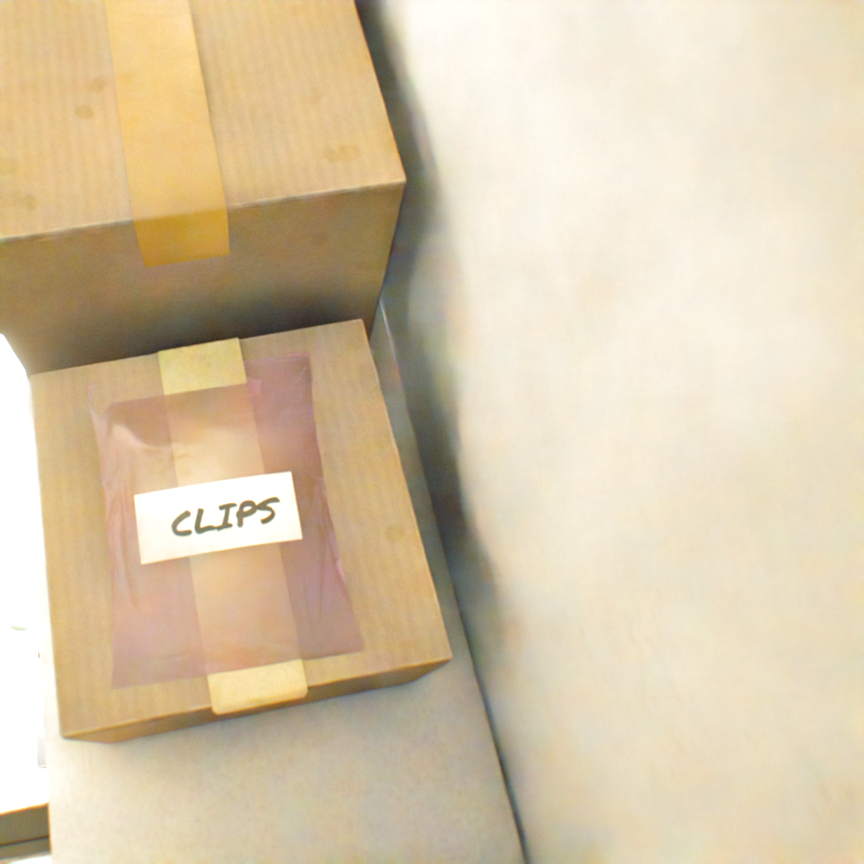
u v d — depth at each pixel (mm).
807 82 196
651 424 291
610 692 360
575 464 359
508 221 391
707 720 285
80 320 527
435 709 549
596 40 287
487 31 380
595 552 353
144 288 505
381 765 536
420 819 524
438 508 607
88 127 469
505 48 363
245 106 475
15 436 1435
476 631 557
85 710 430
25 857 1216
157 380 504
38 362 567
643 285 282
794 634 233
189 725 524
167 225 451
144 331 553
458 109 434
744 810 271
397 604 451
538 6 326
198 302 531
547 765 457
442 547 592
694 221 248
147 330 553
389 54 547
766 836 261
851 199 189
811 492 217
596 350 323
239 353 511
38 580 585
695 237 249
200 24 501
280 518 436
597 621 362
